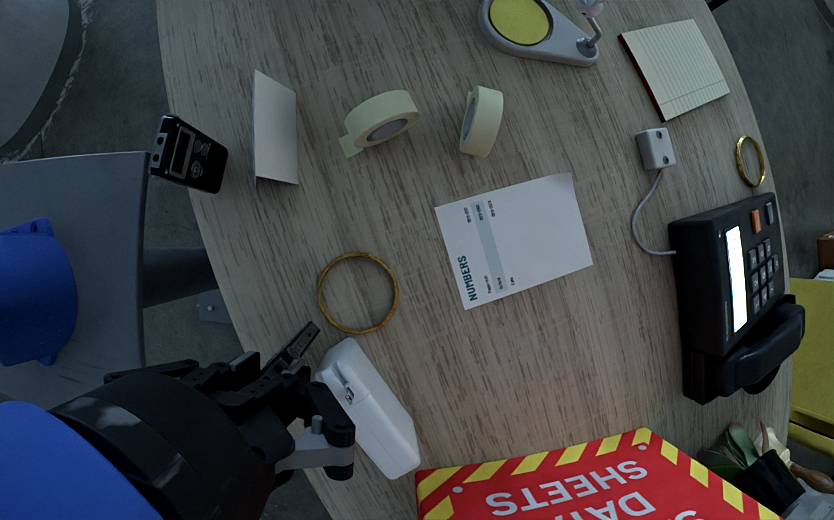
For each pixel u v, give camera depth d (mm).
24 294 231
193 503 67
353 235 295
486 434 316
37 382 300
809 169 1522
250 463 99
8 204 284
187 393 97
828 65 1575
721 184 338
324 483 301
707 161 334
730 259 272
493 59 301
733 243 275
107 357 315
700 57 322
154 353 1158
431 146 299
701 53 322
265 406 150
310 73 284
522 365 317
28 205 290
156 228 1141
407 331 303
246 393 146
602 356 326
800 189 1508
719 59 334
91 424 60
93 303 311
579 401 326
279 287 290
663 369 337
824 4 1480
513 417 318
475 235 306
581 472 279
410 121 271
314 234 291
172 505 61
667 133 304
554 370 321
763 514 156
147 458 64
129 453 61
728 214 277
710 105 333
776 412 376
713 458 329
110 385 84
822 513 1219
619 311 326
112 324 315
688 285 308
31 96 881
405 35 291
